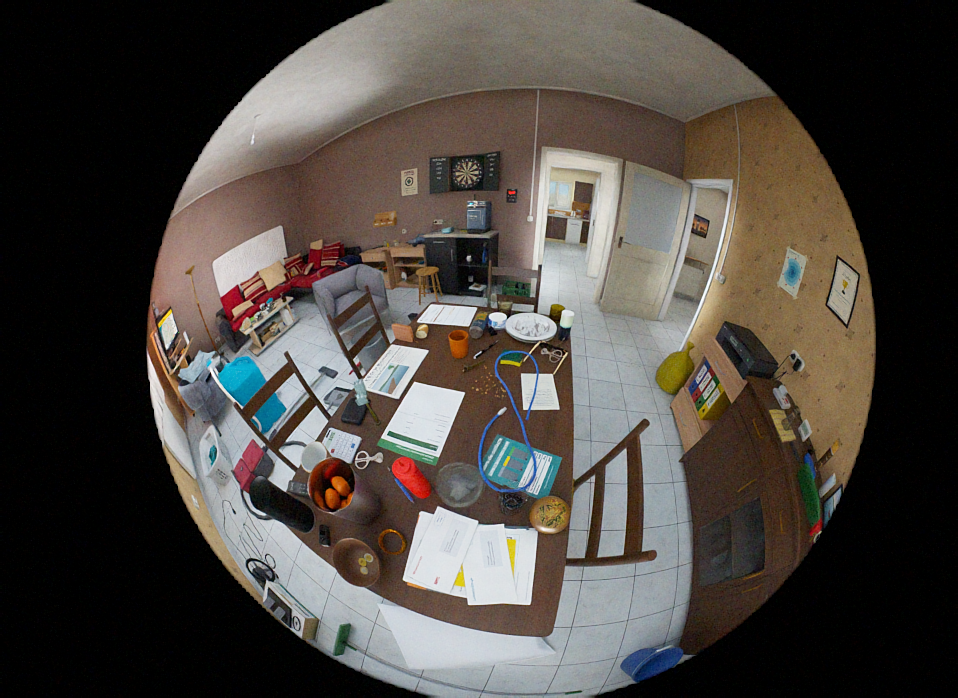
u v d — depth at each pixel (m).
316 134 1.536
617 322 2.812
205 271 0.980
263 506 0.200
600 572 0.705
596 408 1.681
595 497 0.584
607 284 2.779
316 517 0.338
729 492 0.609
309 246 3.541
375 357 1.618
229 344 1.570
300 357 1.896
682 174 1.829
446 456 0.598
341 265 2.931
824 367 0.302
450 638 0.309
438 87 1.451
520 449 0.634
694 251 3.330
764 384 0.680
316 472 0.340
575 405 1.706
